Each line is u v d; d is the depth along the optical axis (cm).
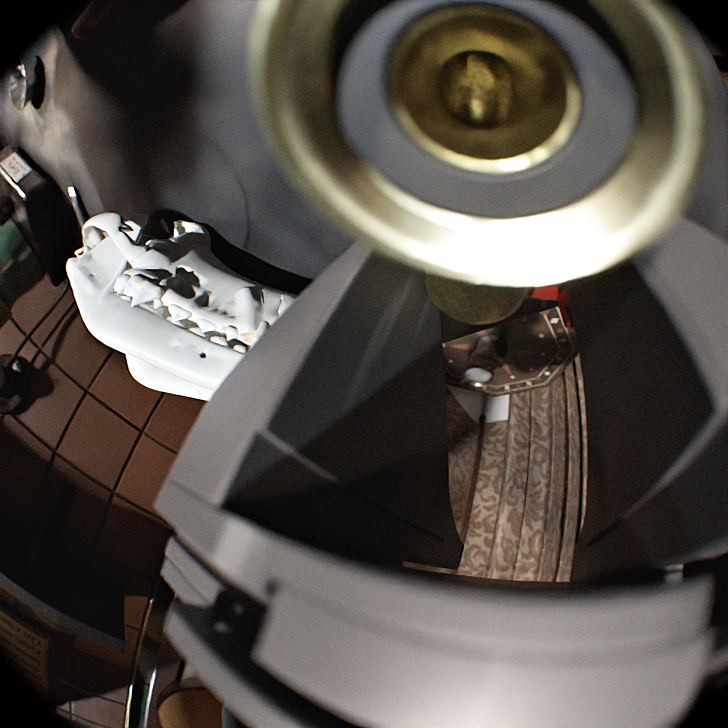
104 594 16.5
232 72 5.9
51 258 15.6
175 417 34.9
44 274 16.2
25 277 13.3
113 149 8.6
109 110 6.4
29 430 18.4
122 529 25.0
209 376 8.8
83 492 22.5
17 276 12.2
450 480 80.7
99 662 11.8
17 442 16.4
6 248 9.7
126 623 19.0
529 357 60.8
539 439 71.8
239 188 10.6
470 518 81.2
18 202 7.9
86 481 23.3
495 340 57.8
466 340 63.2
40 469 18.4
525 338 56.7
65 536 18.3
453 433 86.7
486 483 85.2
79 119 6.2
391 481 5.0
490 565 58.2
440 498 7.0
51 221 12.7
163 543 28.5
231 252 14.2
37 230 11.4
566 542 49.0
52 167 9.0
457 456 85.8
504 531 62.6
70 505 20.2
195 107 7.2
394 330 5.4
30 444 18.0
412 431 5.8
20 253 11.5
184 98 6.7
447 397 88.1
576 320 5.3
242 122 7.9
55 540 16.6
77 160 8.9
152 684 16.0
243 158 9.3
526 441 78.9
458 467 84.9
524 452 76.8
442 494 7.1
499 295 5.4
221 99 6.9
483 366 61.1
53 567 12.9
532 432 72.3
